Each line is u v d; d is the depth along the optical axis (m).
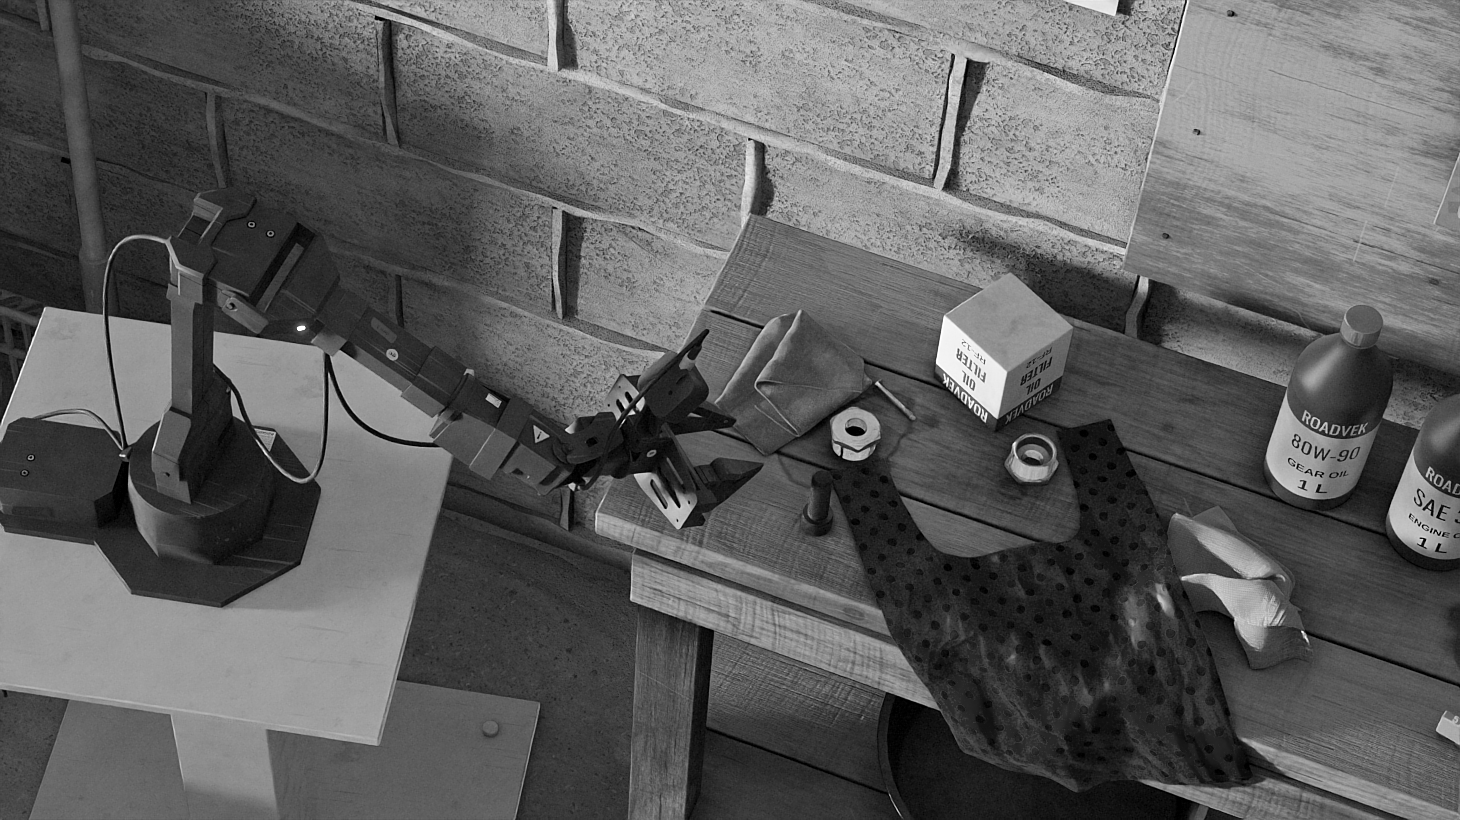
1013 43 2.767
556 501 3.648
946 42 2.791
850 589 2.705
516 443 2.542
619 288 3.275
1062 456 2.804
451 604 3.671
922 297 2.910
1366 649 2.692
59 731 3.529
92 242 3.407
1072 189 2.886
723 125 2.993
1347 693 2.663
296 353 2.983
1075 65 2.759
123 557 2.820
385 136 3.223
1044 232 2.946
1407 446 2.829
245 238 2.503
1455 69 2.519
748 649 3.298
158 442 2.707
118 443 2.810
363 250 3.393
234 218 2.511
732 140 3.016
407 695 3.578
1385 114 2.586
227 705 2.740
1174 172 2.735
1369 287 2.755
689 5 2.889
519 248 3.286
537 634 3.651
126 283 3.635
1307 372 2.664
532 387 3.478
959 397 2.832
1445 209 2.573
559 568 3.710
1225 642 2.689
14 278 3.721
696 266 3.195
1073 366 2.868
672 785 3.107
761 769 3.209
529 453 2.546
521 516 3.700
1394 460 2.818
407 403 2.952
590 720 3.582
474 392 2.550
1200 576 2.672
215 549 2.802
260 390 2.954
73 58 3.193
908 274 2.927
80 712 3.545
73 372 2.957
